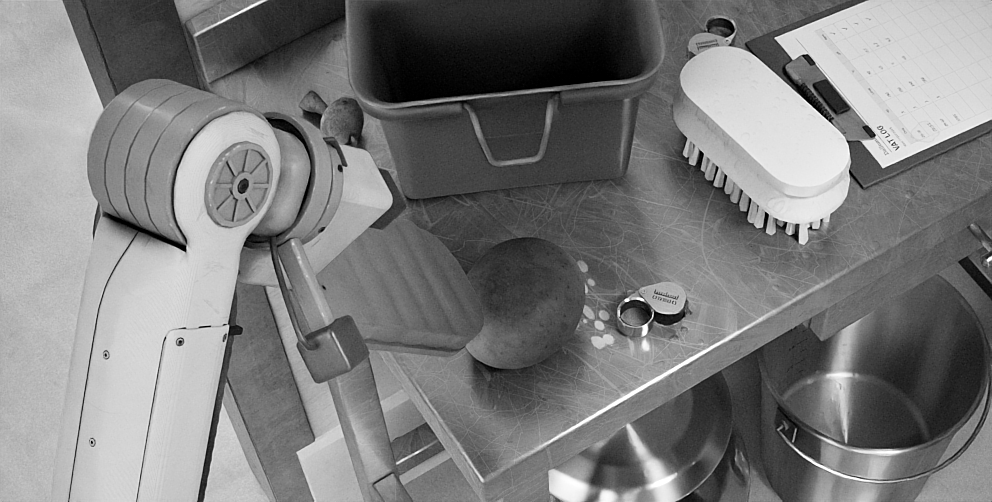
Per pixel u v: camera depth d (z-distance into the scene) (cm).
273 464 187.5
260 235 76.1
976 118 117.5
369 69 104.6
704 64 110.4
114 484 73.3
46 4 244.8
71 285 219.9
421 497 204.5
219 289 72.3
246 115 69.5
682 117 112.3
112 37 119.3
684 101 110.4
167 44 123.6
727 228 113.5
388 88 111.5
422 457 183.0
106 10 116.6
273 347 168.2
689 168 115.8
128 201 70.0
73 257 222.0
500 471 105.4
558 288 103.5
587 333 109.7
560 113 106.4
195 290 71.0
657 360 108.7
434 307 94.1
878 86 118.8
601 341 109.4
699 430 153.0
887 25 121.6
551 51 113.8
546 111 102.5
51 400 211.7
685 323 110.0
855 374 209.7
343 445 190.6
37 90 236.4
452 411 107.2
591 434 108.7
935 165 115.9
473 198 114.9
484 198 114.9
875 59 120.0
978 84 119.0
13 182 228.4
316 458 189.5
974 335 185.6
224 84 120.3
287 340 169.3
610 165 113.2
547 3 109.6
